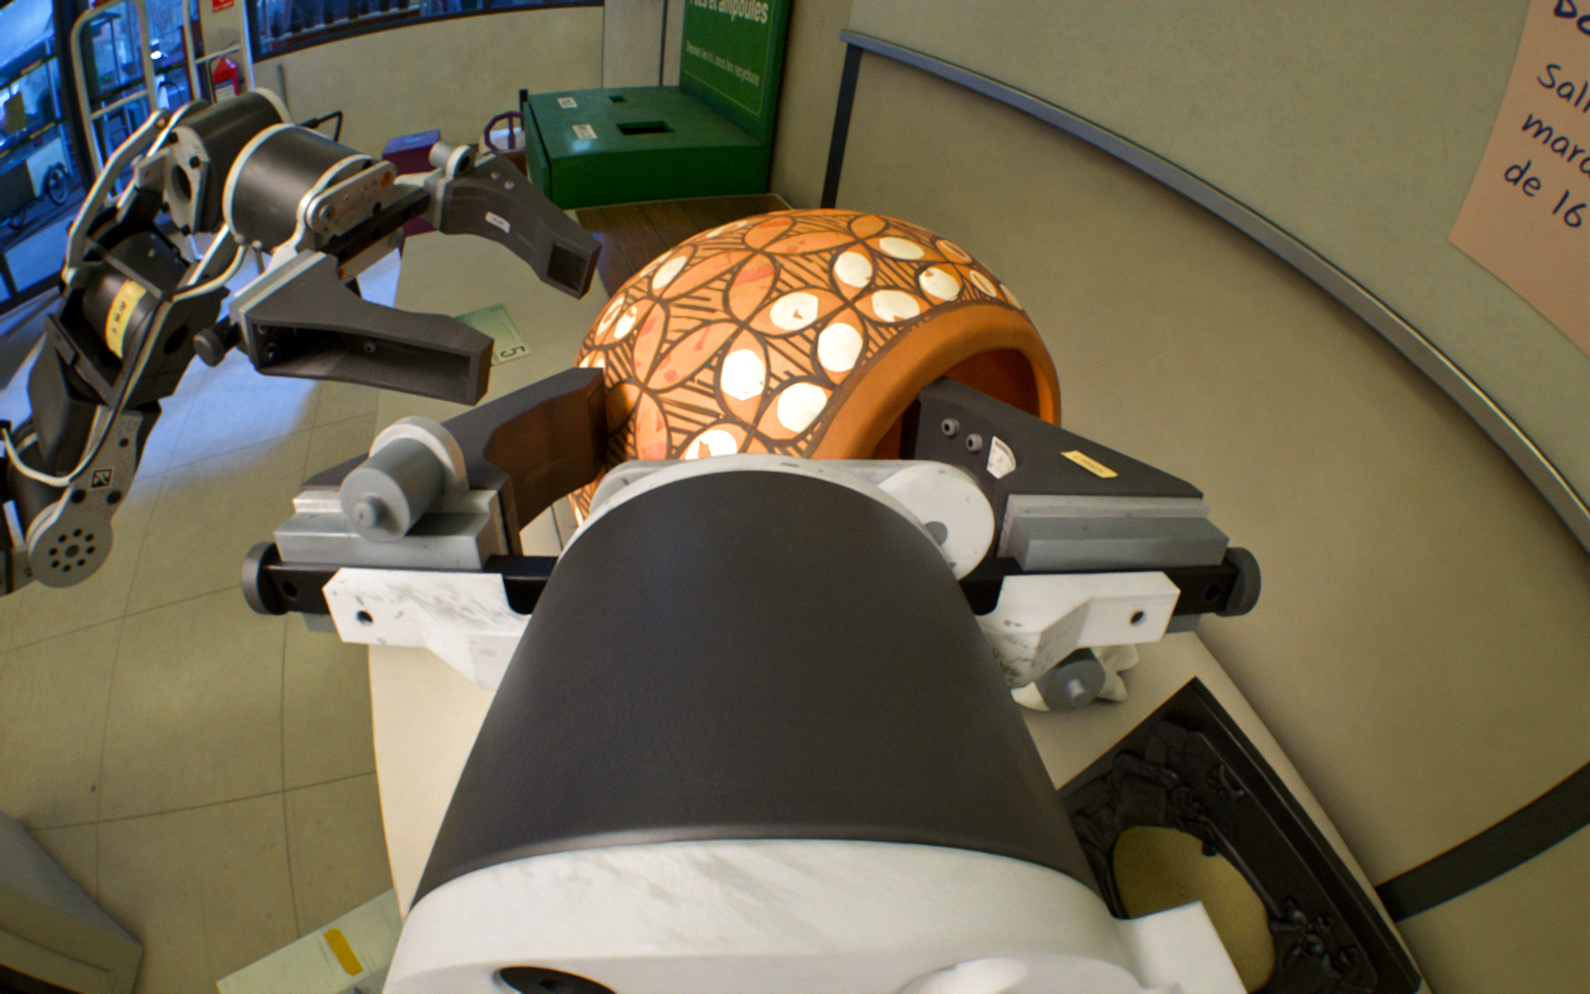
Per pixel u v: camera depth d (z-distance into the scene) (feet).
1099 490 0.347
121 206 0.530
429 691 1.123
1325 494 1.139
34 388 0.514
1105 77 1.302
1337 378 1.056
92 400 0.575
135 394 0.627
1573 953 0.456
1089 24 1.273
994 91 1.632
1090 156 1.488
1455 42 0.540
